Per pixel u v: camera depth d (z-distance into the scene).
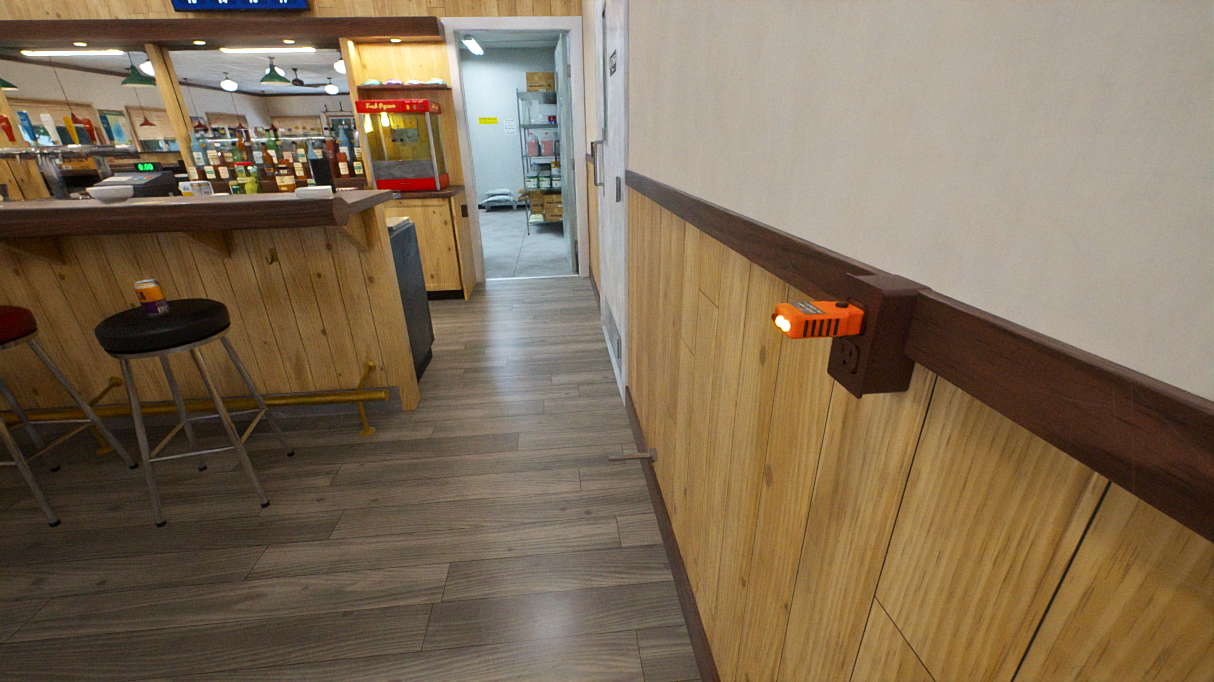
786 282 0.649
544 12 3.925
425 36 3.704
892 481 0.481
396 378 2.439
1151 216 0.259
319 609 1.445
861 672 0.551
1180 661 0.257
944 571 0.419
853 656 0.566
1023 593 0.347
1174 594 0.258
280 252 2.151
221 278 2.172
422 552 1.636
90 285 2.135
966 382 0.367
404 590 1.499
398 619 1.408
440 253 4.023
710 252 1.007
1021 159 0.329
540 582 1.514
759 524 0.828
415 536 1.703
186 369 2.324
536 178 6.773
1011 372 0.330
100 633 1.391
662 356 1.557
